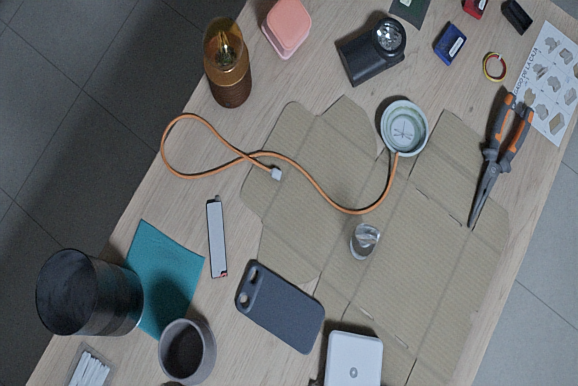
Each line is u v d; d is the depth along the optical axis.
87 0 1.905
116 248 0.946
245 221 0.955
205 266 0.938
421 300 0.920
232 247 0.945
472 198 0.959
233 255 0.942
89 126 1.799
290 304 0.911
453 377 0.895
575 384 1.607
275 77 1.015
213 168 0.977
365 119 0.993
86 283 0.879
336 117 0.994
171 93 1.823
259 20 1.042
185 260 0.938
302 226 0.950
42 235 1.718
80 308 0.863
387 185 0.959
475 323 0.914
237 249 0.944
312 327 0.903
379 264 0.934
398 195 0.961
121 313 0.821
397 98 1.005
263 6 1.049
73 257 0.783
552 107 0.999
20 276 1.689
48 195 1.747
